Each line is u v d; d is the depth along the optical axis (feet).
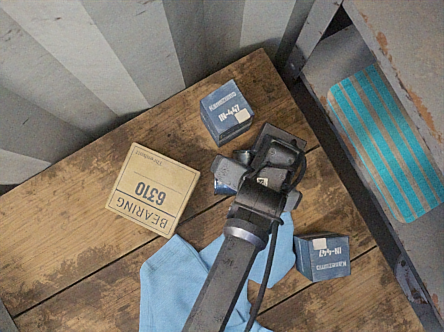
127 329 3.165
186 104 3.227
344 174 4.432
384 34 2.022
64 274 3.177
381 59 2.078
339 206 3.205
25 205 3.194
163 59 2.507
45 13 1.632
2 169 2.734
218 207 3.201
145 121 3.221
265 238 2.202
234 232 2.188
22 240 3.184
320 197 3.207
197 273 3.110
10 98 2.239
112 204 3.071
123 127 3.219
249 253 2.175
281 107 3.230
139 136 3.217
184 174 3.077
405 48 2.020
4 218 3.190
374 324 3.175
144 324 3.163
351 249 3.194
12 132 2.440
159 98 3.166
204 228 3.195
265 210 2.219
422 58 2.019
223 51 3.469
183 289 3.102
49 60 2.143
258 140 2.663
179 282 3.103
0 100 2.160
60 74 2.350
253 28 3.187
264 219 2.217
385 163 3.209
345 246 2.637
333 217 3.202
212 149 3.216
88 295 3.172
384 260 3.192
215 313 2.055
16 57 1.947
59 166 3.206
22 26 1.750
